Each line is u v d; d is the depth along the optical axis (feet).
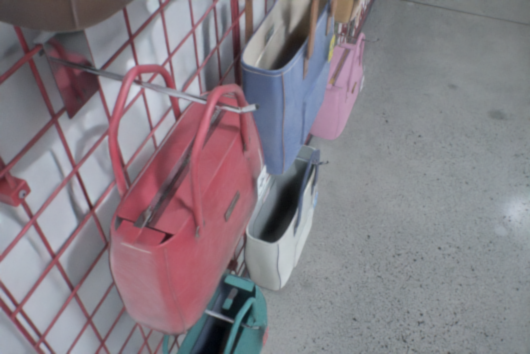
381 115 7.553
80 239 2.285
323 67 3.037
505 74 8.209
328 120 4.656
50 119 1.702
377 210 6.405
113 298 2.751
